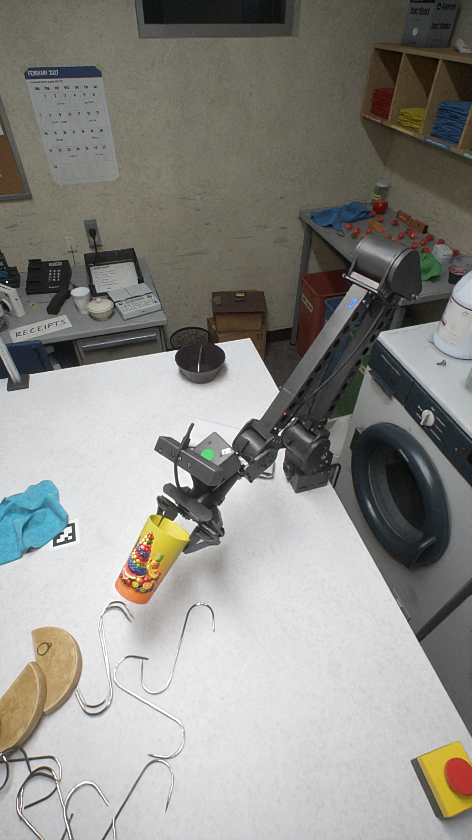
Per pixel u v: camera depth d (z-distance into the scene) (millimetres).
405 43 1790
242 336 2557
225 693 708
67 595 820
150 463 1053
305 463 872
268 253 2492
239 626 783
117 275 2081
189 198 2143
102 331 1766
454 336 1204
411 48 1710
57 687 687
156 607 806
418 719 685
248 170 2135
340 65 1939
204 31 1765
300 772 637
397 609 808
